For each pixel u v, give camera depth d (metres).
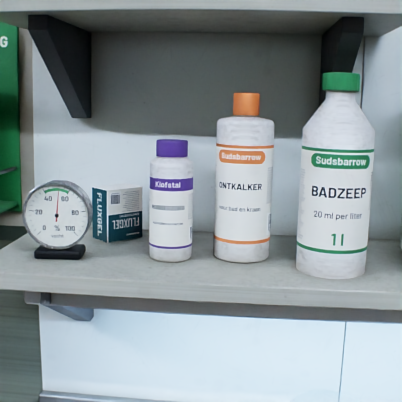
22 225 0.909
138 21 0.714
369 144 0.641
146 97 0.853
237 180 0.694
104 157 0.874
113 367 0.933
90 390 0.944
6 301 0.934
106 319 0.919
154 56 0.841
